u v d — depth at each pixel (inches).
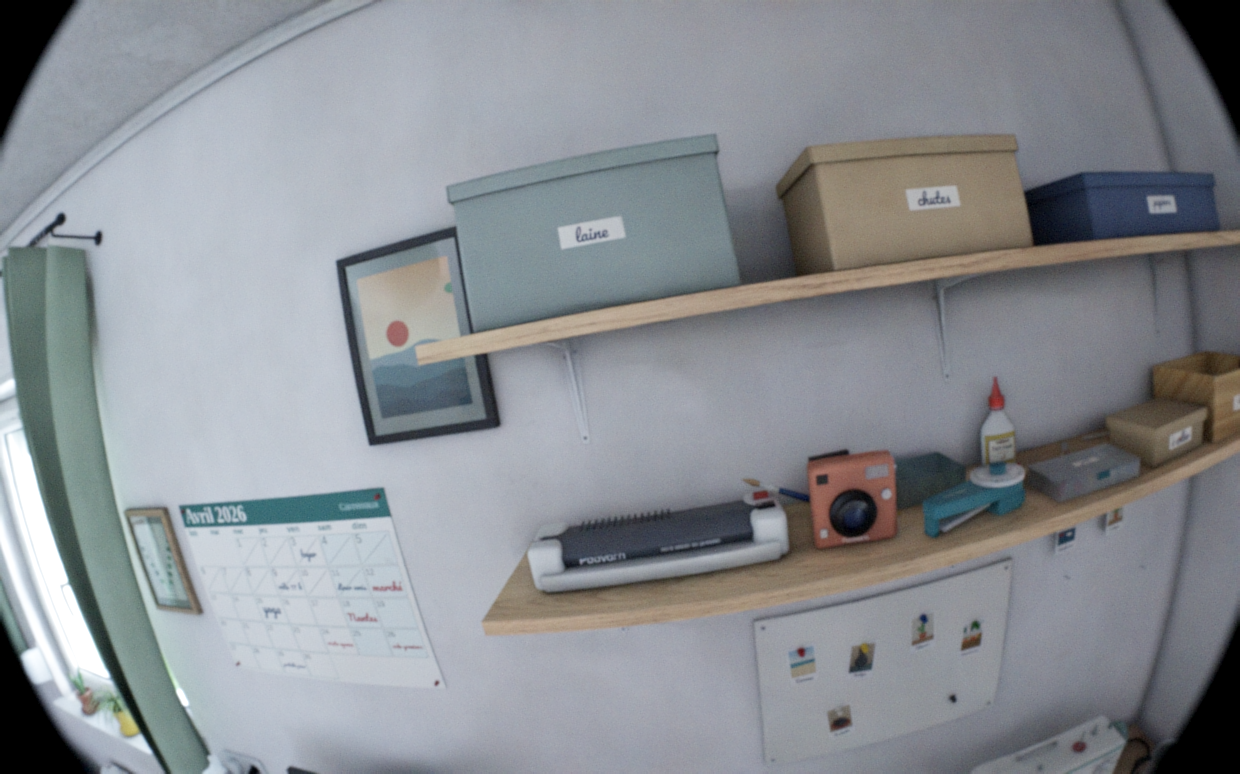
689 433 35.67
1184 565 31.79
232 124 36.29
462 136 34.83
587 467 36.53
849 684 36.29
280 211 36.64
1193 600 29.68
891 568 24.36
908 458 33.97
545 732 39.45
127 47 26.29
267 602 40.65
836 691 36.45
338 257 36.57
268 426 38.66
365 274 35.92
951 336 33.34
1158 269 30.59
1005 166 22.54
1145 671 34.08
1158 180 20.90
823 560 26.73
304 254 36.80
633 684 38.16
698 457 35.79
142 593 43.24
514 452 36.87
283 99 35.66
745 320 34.57
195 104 36.44
